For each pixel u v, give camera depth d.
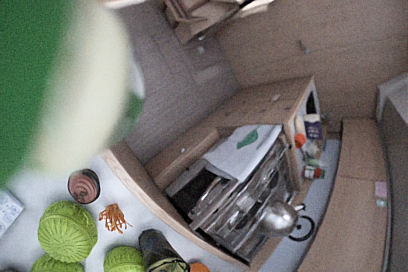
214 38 1.446
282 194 0.732
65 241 0.093
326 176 0.818
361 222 0.323
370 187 0.405
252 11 0.952
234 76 1.639
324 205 0.654
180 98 1.246
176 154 0.919
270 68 1.253
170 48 1.147
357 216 0.358
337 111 0.967
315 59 0.877
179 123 1.250
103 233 0.187
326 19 0.597
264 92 1.187
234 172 0.469
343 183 0.549
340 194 0.514
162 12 1.039
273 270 0.482
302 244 0.533
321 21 0.635
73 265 0.108
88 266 0.142
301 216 0.494
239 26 1.160
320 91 1.010
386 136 0.488
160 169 0.832
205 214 0.376
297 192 0.710
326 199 0.677
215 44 1.458
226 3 0.829
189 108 1.304
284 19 0.833
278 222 0.469
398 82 0.380
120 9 0.779
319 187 0.788
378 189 0.361
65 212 0.117
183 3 0.868
